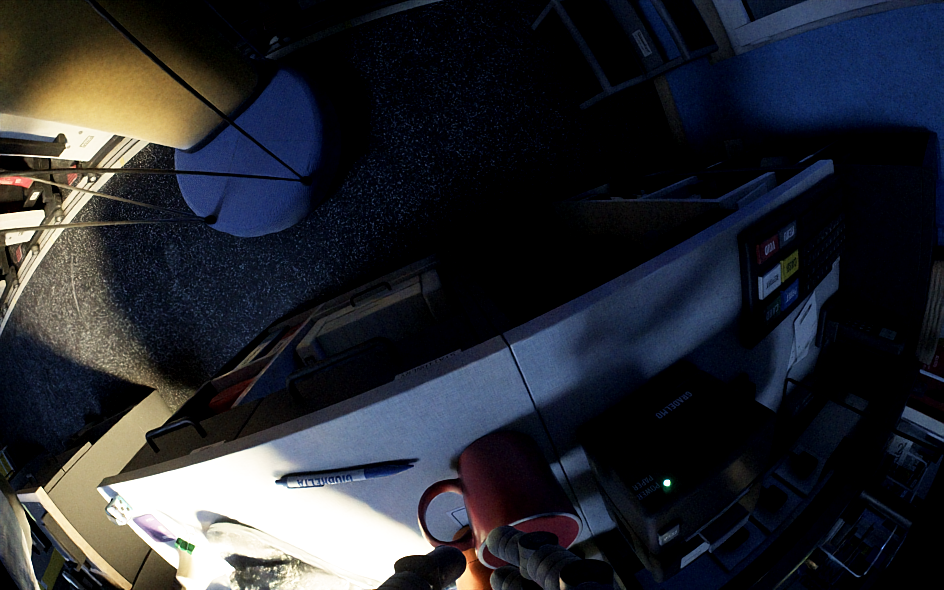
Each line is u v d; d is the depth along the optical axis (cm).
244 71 55.6
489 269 110.3
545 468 22.8
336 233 96.3
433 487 23.8
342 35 84.0
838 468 22.8
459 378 24.8
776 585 15.8
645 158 117.4
